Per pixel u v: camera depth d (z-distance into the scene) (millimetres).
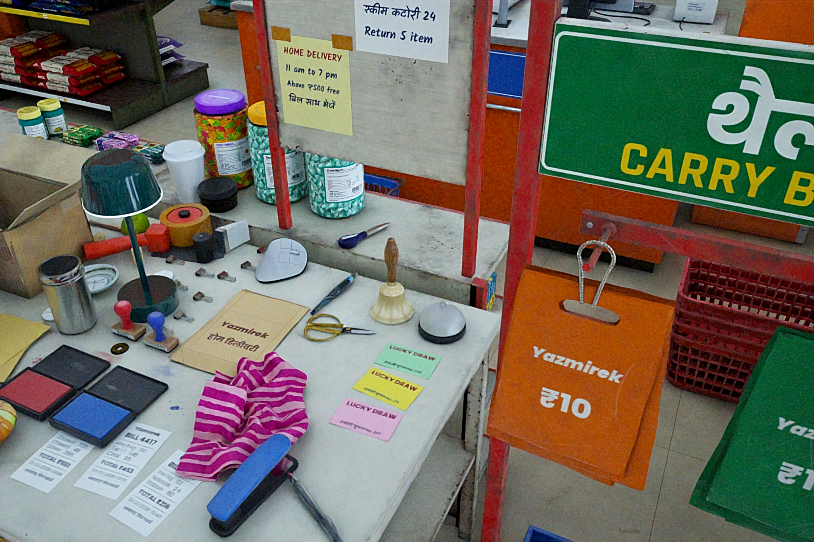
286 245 1394
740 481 736
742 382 2188
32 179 1443
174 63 4527
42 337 1249
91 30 4247
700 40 615
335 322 1280
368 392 1128
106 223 1582
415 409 1097
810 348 651
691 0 2592
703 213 3060
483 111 1159
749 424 709
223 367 1174
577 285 728
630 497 1895
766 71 604
